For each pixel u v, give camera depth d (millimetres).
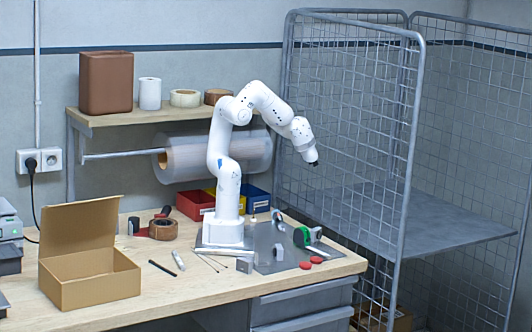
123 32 2785
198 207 2902
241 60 3096
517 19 3496
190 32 2936
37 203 2773
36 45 2605
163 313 2261
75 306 2177
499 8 3573
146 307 2230
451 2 3660
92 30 2718
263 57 3150
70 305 2167
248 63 3118
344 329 2750
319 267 2593
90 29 2713
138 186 2986
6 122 2632
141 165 2970
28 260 2479
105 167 2887
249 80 3142
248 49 3100
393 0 3455
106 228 2366
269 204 3081
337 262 2644
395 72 3576
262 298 2454
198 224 2898
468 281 3899
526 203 3013
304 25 3221
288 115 2647
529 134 3506
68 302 2160
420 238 2916
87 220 2311
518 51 3510
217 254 2628
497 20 3590
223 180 2620
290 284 2508
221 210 2653
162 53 2894
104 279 2210
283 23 3161
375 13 3327
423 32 3609
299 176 3121
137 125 2915
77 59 2716
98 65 2563
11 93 2616
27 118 2670
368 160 3627
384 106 3594
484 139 3727
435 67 3713
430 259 4065
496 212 3709
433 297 4116
